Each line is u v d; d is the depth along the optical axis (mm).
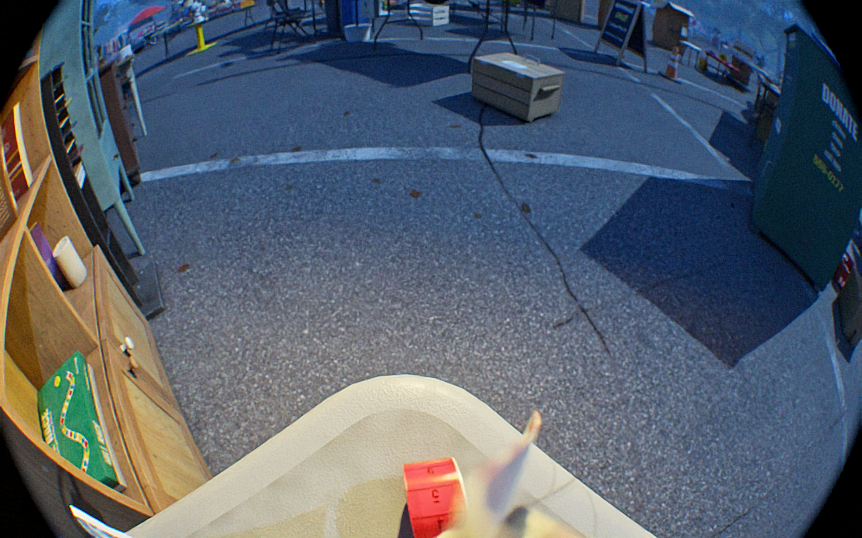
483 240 1343
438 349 1040
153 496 344
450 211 1454
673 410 871
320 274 1227
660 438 818
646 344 1033
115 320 646
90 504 210
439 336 1069
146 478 362
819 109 719
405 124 1989
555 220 1430
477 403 168
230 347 1020
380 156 1743
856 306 785
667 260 1289
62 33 418
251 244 1328
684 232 1413
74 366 403
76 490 188
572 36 4464
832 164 785
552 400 927
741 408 830
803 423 699
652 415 869
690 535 591
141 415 515
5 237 242
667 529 627
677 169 1811
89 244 678
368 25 3571
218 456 784
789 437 689
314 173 1651
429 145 1818
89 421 344
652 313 1115
